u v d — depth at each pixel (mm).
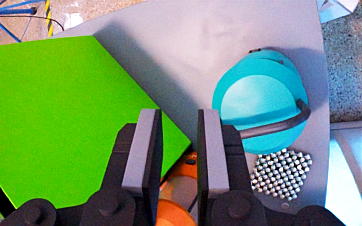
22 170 215
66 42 401
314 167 396
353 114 1046
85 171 271
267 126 181
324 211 52
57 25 1513
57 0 1459
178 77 439
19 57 301
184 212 319
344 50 984
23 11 1251
